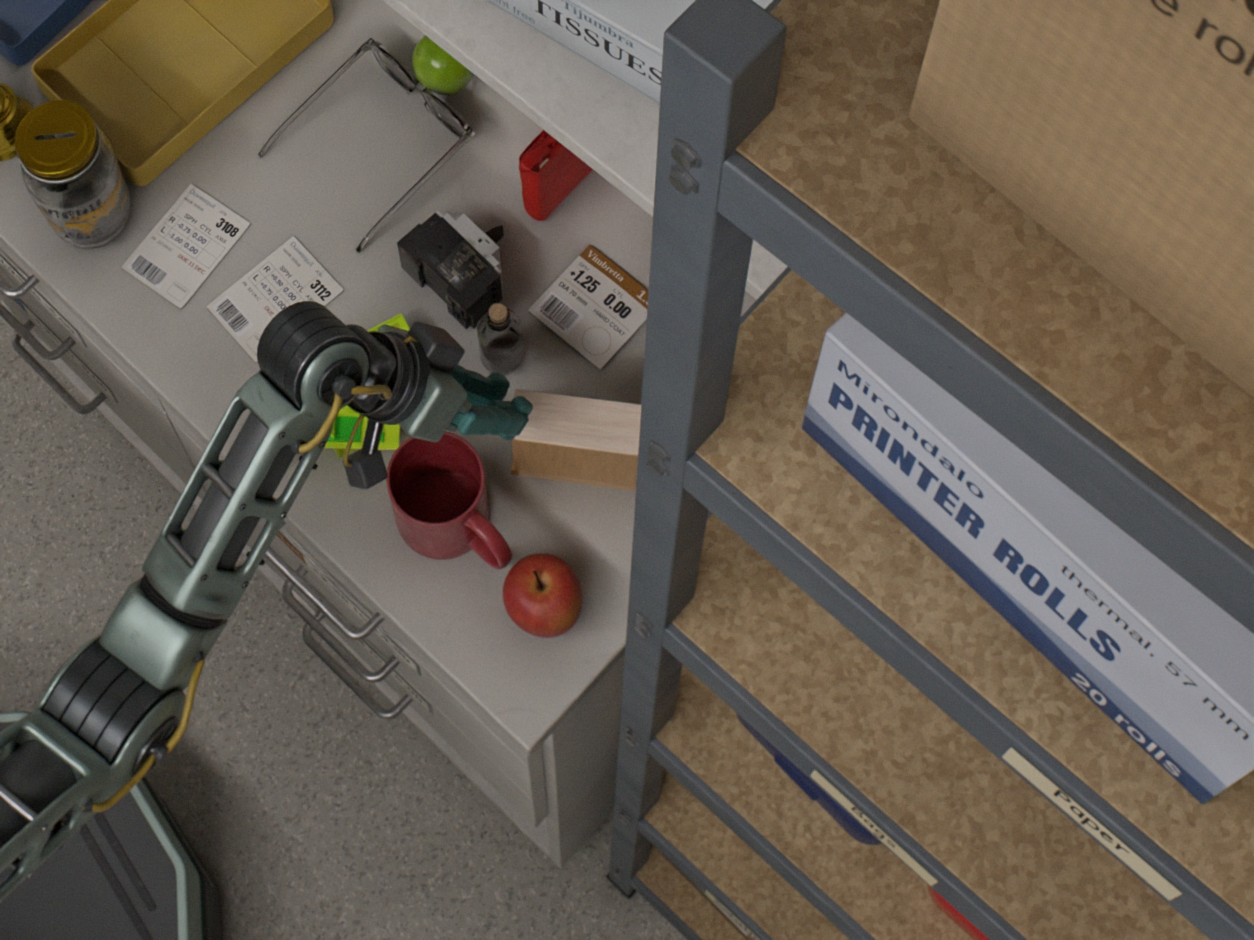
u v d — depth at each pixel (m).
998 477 0.894
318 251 1.883
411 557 1.723
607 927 2.385
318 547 1.738
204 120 1.936
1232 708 0.835
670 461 1.066
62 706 1.474
